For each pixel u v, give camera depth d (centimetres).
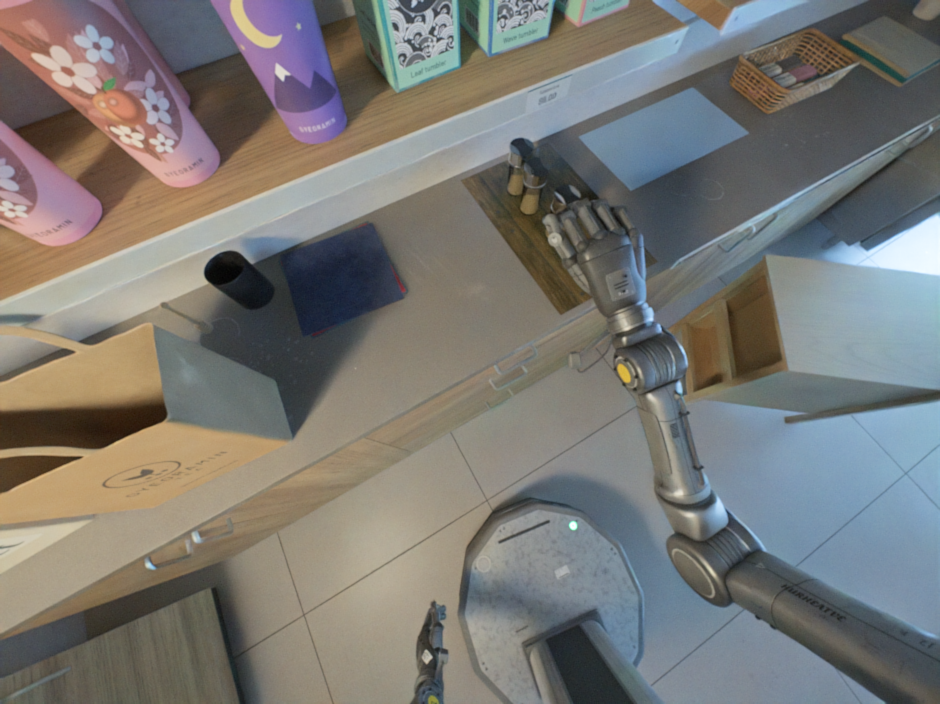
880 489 136.2
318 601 124.9
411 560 129.4
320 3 43.6
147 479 44.5
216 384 44.8
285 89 31.3
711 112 87.1
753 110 87.7
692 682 115.1
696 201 76.9
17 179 27.2
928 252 177.3
